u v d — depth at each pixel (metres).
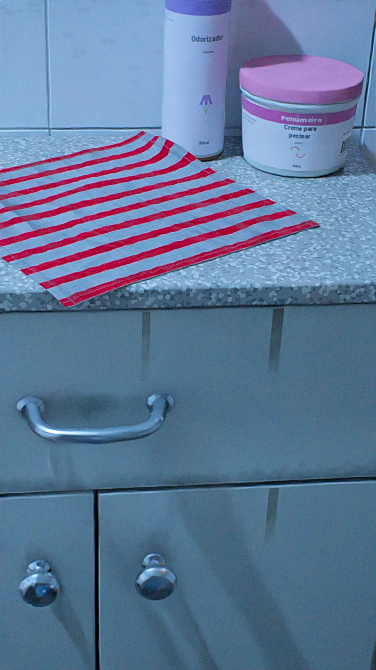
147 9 0.968
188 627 0.937
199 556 0.897
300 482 0.875
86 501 0.854
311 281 0.774
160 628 0.933
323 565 0.920
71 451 0.828
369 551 0.918
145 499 0.860
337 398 0.834
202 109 0.943
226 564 0.906
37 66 0.982
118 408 0.814
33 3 0.954
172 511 0.870
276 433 0.844
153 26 0.976
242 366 0.809
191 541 0.888
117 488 0.859
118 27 0.973
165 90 0.950
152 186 0.908
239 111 1.026
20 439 0.817
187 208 0.871
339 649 0.973
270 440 0.846
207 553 0.897
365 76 1.024
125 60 0.989
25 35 0.967
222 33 0.919
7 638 0.917
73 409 0.809
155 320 0.780
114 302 0.759
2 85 0.987
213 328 0.789
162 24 0.976
